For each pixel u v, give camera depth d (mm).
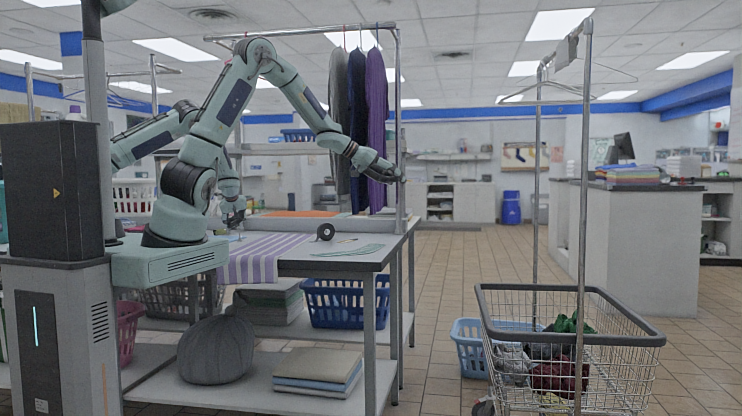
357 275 1758
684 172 5798
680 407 2384
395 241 2142
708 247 5770
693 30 5701
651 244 3766
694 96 9368
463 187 9521
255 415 2353
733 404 2408
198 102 11407
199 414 2368
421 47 6355
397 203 2345
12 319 1168
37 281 1121
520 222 9708
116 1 1229
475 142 10083
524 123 9856
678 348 3145
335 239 2222
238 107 1296
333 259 1740
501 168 9904
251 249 1958
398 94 2296
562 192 5859
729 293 4457
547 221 9637
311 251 1911
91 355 1120
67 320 1094
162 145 1544
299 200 8289
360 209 2066
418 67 7656
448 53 6698
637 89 10168
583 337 1551
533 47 6439
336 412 1895
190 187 1230
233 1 4536
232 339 2123
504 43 6210
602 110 12353
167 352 2536
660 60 7338
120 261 1145
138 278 1128
